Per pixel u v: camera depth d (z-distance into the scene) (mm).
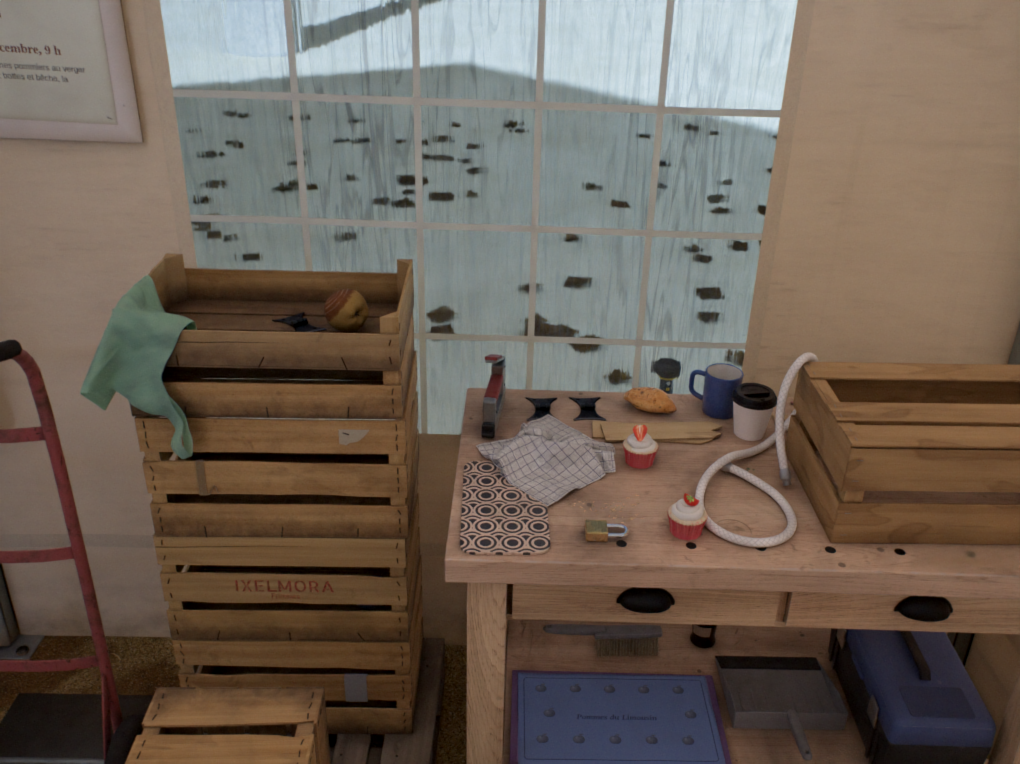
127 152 2003
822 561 1610
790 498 1772
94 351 2218
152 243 2095
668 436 1938
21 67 1907
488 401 1903
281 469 1835
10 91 1928
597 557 1601
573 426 1980
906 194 2038
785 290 2138
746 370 2226
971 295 2138
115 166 2017
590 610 1705
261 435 1799
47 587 2530
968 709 1905
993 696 2338
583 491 1772
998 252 2090
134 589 2542
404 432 1805
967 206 2047
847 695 2147
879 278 2127
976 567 1609
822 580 1600
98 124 1957
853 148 1993
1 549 2470
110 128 1961
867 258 2105
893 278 2126
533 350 2208
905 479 1596
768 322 2173
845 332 2188
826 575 1595
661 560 1599
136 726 2102
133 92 1928
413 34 1895
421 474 2366
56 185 2038
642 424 1840
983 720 1884
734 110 1951
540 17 1879
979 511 1631
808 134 1977
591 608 1703
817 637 2333
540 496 1743
